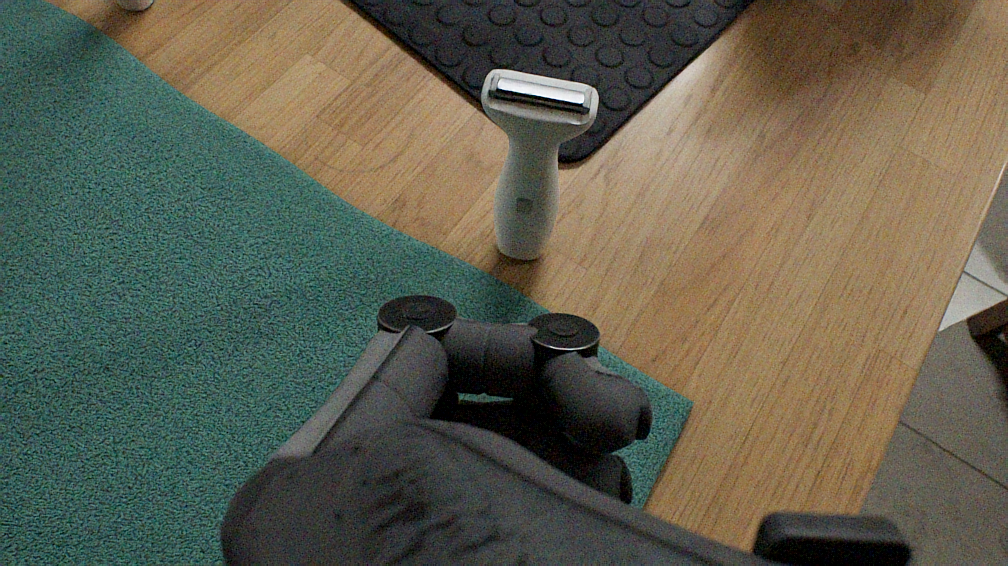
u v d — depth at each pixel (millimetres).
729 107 451
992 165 440
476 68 449
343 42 459
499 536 62
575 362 117
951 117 456
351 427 94
